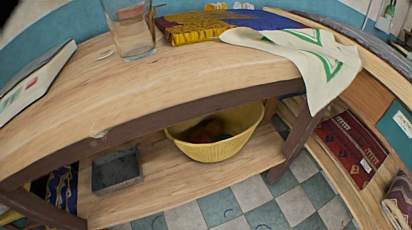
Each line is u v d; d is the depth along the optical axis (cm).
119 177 63.1
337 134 78.0
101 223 50.9
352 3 62.1
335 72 25.6
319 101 30.5
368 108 38.2
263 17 34.4
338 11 67.0
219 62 19.4
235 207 84.1
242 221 79.4
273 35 25.4
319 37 28.3
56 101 16.5
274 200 85.7
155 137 76.6
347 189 65.5
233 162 68.4
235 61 19.7
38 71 17.8
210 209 83.5
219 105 30.0
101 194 57.1
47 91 19.1
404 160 28.4
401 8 65.1
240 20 29.2
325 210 79.7
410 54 67.6
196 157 60.3
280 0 56.6
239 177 64.3
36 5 19.5
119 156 68.7
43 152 14.8
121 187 59.3
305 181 91.8
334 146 73.4
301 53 22.6
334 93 29.8
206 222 79.3
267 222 78.4
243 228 77.1
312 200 84.2
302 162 100.1
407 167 27.5
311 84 25.3
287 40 25.6
